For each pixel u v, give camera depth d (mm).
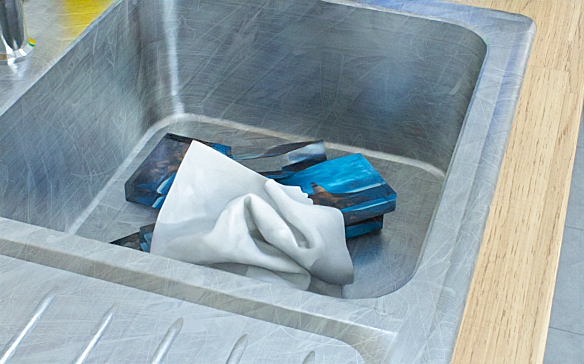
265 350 611
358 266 925
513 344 617
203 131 1100
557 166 775
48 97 877
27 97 844
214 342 615
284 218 912
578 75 891
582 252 2090
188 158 914
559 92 866
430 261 674
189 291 646
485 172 758
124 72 1014
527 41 932
